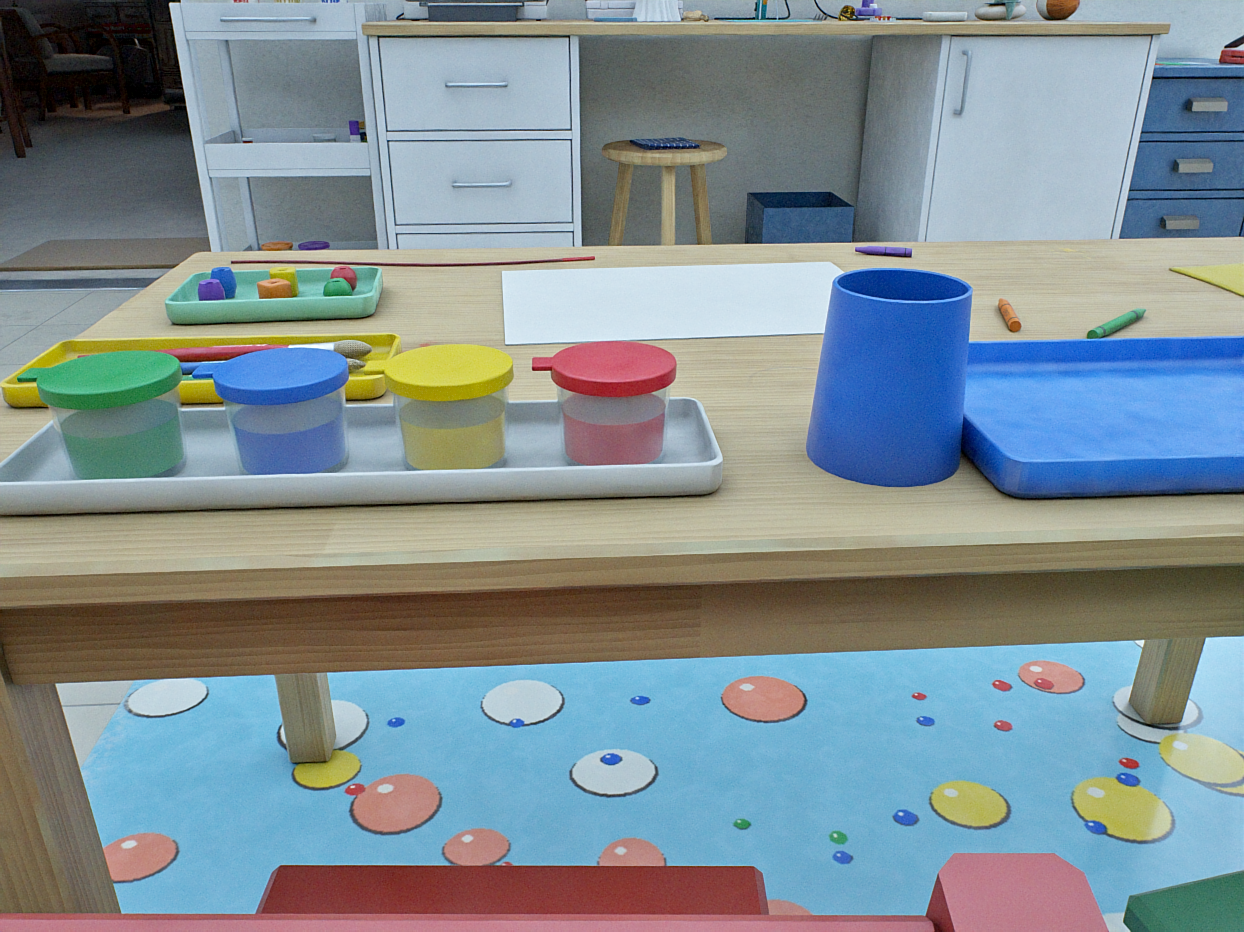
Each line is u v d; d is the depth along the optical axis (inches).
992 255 36.97
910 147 98.33
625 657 19.75
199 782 43.12
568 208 93.62
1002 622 20.01
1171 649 44.76
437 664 19.52
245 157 95.99
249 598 16.99
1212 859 39.25
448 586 17.08
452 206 92.83
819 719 46.94
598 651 19.65
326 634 19.06
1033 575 19.59
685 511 18.24
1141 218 103.43
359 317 29.41
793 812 41.53
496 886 22.81
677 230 117.12
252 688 49.06
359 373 24.73
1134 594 19.94
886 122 105.15
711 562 17.24
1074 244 38.68
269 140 107.65
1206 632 20.46
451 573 16.98
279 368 18.83
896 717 47.08
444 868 23.28
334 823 40.96
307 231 114.32
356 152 96.48
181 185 186.49
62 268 126.38
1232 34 112.17
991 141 93.68
